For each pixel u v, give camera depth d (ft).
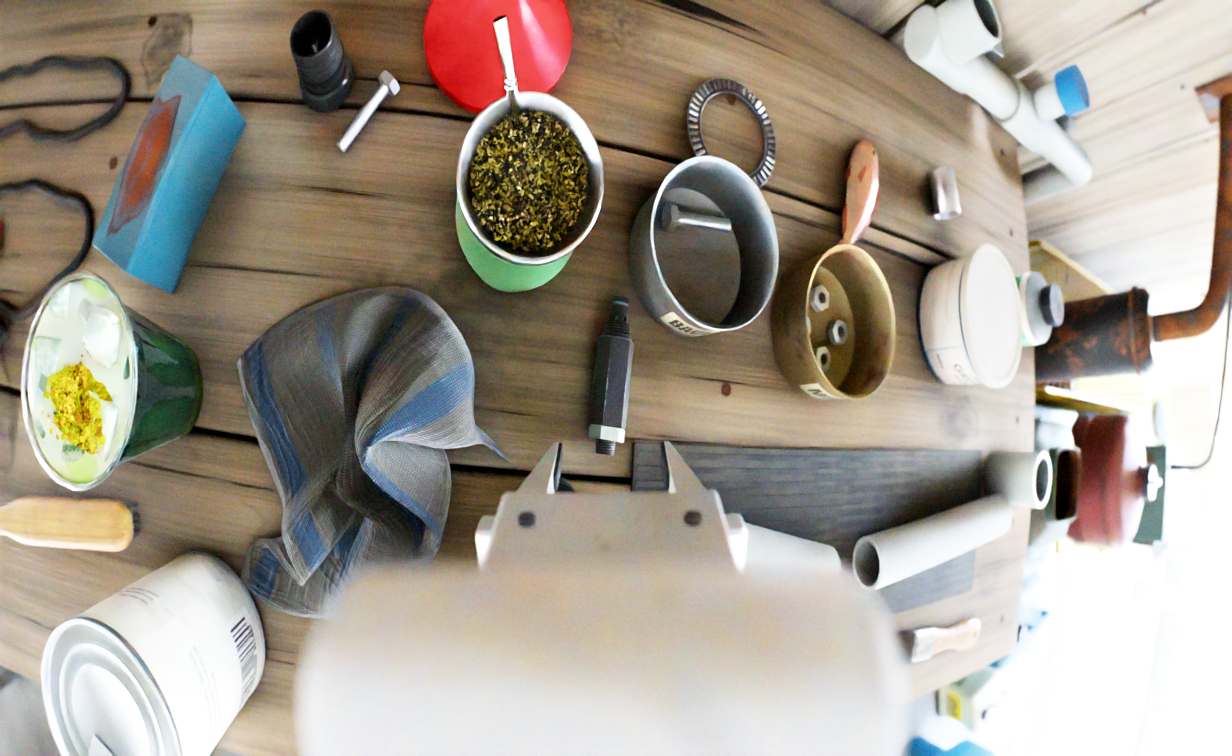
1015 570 1.819
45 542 0.686
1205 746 6.533
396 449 1.007
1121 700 7.990
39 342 0.533
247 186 1.024
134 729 0.506
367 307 1.053
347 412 0.982
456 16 1.086
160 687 0.537
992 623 1.753
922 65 1.408
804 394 1.440
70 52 0.812
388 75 1.092
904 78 1.731
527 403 1.222
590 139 0.916
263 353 1.019
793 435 1.446
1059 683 6.574
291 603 0.986
